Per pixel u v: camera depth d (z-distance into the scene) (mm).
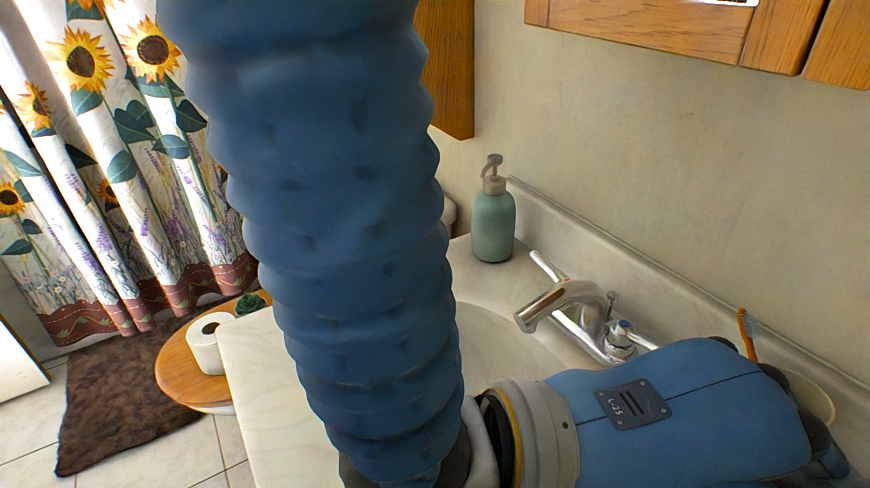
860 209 414
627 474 272
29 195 1451
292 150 136
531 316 547
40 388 1657
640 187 618
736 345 541
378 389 199
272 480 497
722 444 272
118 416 1529
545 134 748
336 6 118
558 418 282
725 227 531
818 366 477
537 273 773
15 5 1295
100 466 1399
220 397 1069
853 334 451
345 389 200
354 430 211
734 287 545
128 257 1728
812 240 456
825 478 295
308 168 138
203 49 126
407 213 165
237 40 119
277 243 160
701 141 523
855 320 445
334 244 156
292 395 588
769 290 509
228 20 116
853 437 459
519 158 828
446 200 1069
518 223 856
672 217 589
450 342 221
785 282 491
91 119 1411
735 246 527
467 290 745
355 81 129
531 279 761
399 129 145
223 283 1908
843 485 278
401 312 182
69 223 1498
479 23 801
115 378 1656
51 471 1393
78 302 1712
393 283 171
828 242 444
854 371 460
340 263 157
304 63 125
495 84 818
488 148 903
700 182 540
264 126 135
